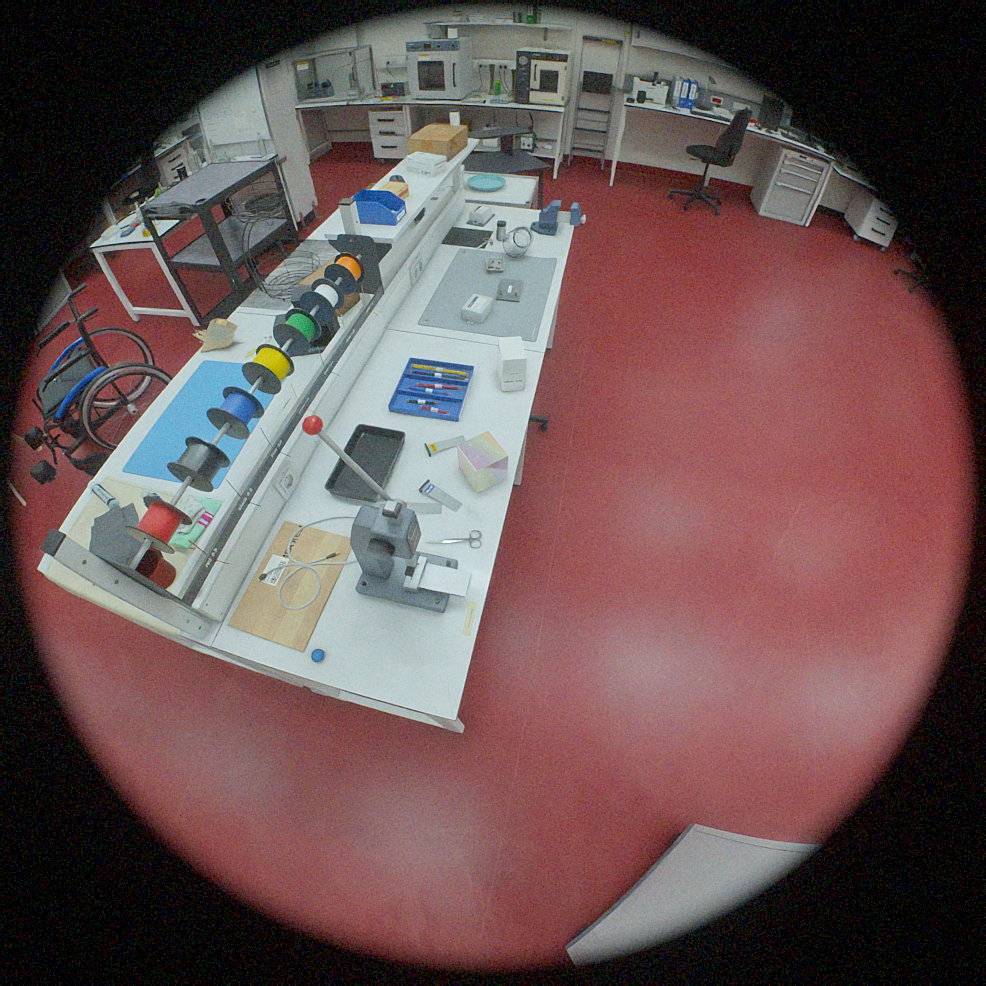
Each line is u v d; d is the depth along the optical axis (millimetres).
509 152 3071
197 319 2739
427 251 1796
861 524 2149
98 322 3166
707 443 2447
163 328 3060
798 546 2076
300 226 3872
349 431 1285
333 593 1003
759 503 2220
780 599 1919
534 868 1355
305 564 1027
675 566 2015
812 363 2903
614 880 1326
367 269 1342
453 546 1076
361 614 976
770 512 2189
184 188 2152
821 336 3101
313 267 1823
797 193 4075
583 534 2106
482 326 1577
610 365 2812
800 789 1463
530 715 1652
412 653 930
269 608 974
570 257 3606
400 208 1338
